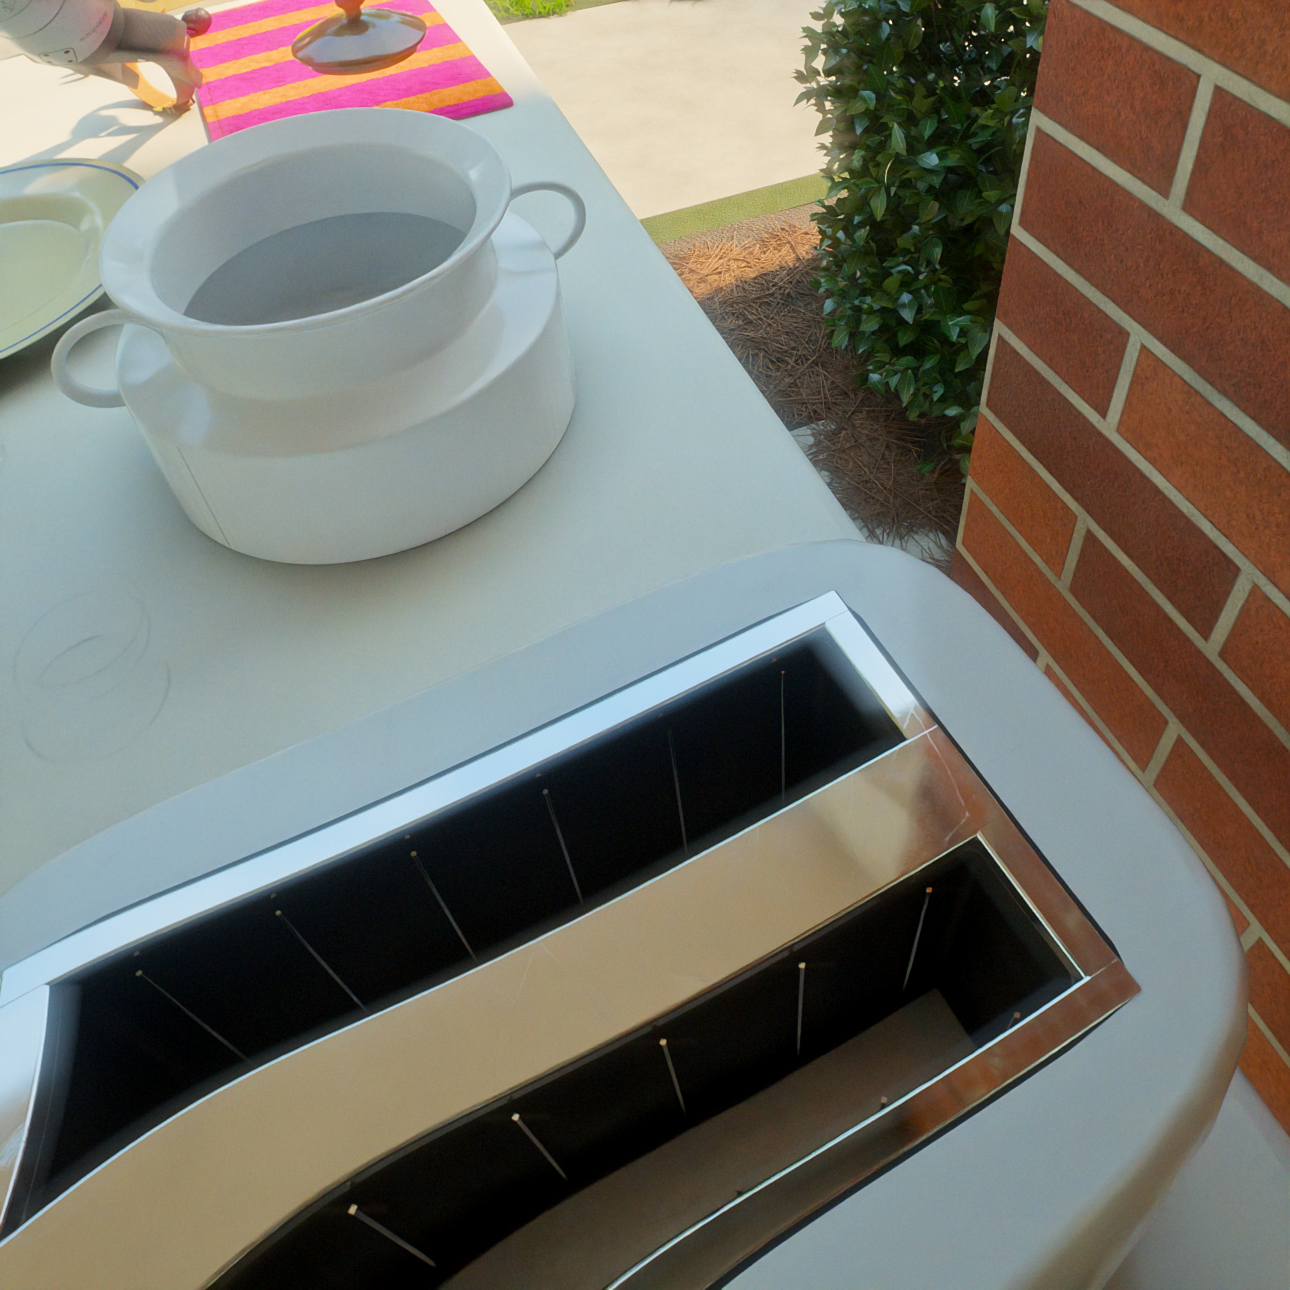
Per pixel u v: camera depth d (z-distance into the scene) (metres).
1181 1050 0.171
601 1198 0.211
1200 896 0.192
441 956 0.244
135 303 0.438
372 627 0.469
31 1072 0.171
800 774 0.280
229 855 0.200
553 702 0.227
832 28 1.355
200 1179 0.159
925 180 1.238
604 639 0.239
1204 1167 0.307
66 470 0.545
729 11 2.816
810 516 0.514
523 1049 0.174
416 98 0.848
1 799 0.402
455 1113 0.165
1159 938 0.187
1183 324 0.475
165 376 0.479
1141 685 0.592
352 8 0.646
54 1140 0.171
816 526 0.509
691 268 1.869
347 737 0.221
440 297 0.474
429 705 0.227
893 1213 0.155
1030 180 0.548
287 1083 0.168
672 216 2.069
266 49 0.930
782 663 0.240
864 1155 0.160
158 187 0.511
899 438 1.555
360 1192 0.164
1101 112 0.483
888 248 1.476
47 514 0.521
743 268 1.870
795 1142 0.219
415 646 0.462
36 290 0.659
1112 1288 0.288
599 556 0.497
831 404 1.603
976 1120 0.165
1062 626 0.653
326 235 0.618
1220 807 0.552
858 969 0.219
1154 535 0.541
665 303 0.645
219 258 0.546
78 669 0.451
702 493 0.526
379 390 0.468
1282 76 0.385
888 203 1.487
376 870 0.209
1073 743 0.218
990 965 0.220
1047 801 0.208
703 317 0.637
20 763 0.415
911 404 1.442
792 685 0.249
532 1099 0.175
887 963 0.227
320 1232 0.165
